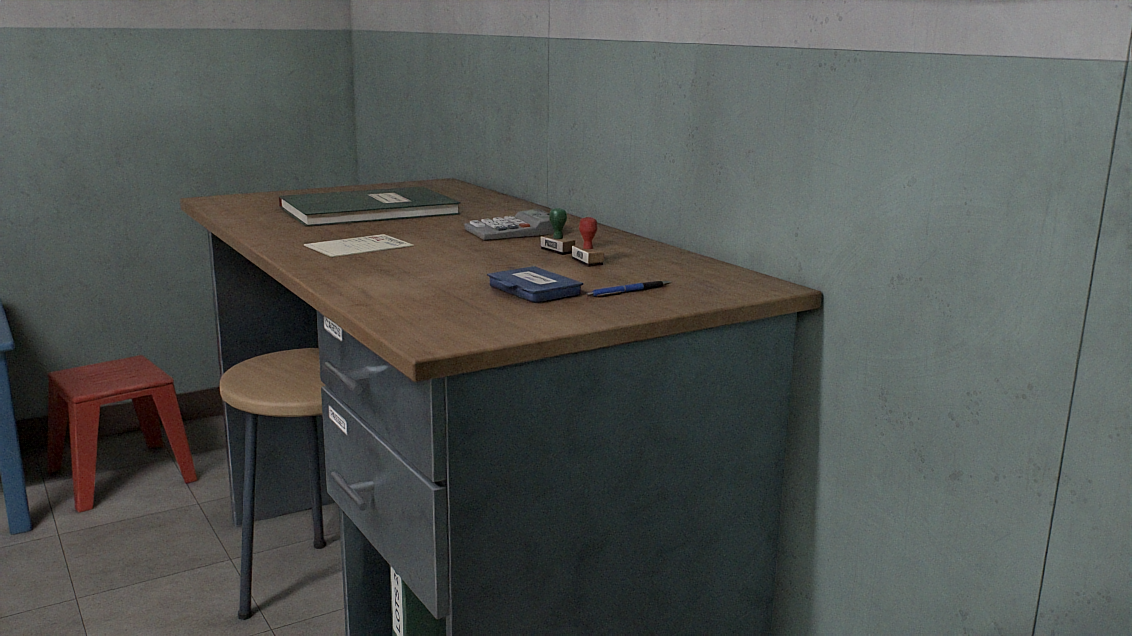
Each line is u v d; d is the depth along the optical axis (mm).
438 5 2361
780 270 1505
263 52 2748
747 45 1500
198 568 2116
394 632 1591
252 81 2752
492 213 1972
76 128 2555
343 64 2871
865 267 1364
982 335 1222
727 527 1478
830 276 1421
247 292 2172
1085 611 1155
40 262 2587
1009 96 1148
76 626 1910
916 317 1302
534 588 1313
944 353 1273
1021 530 1212
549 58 1977
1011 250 1172
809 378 1484
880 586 1420
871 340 1372
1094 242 1086
